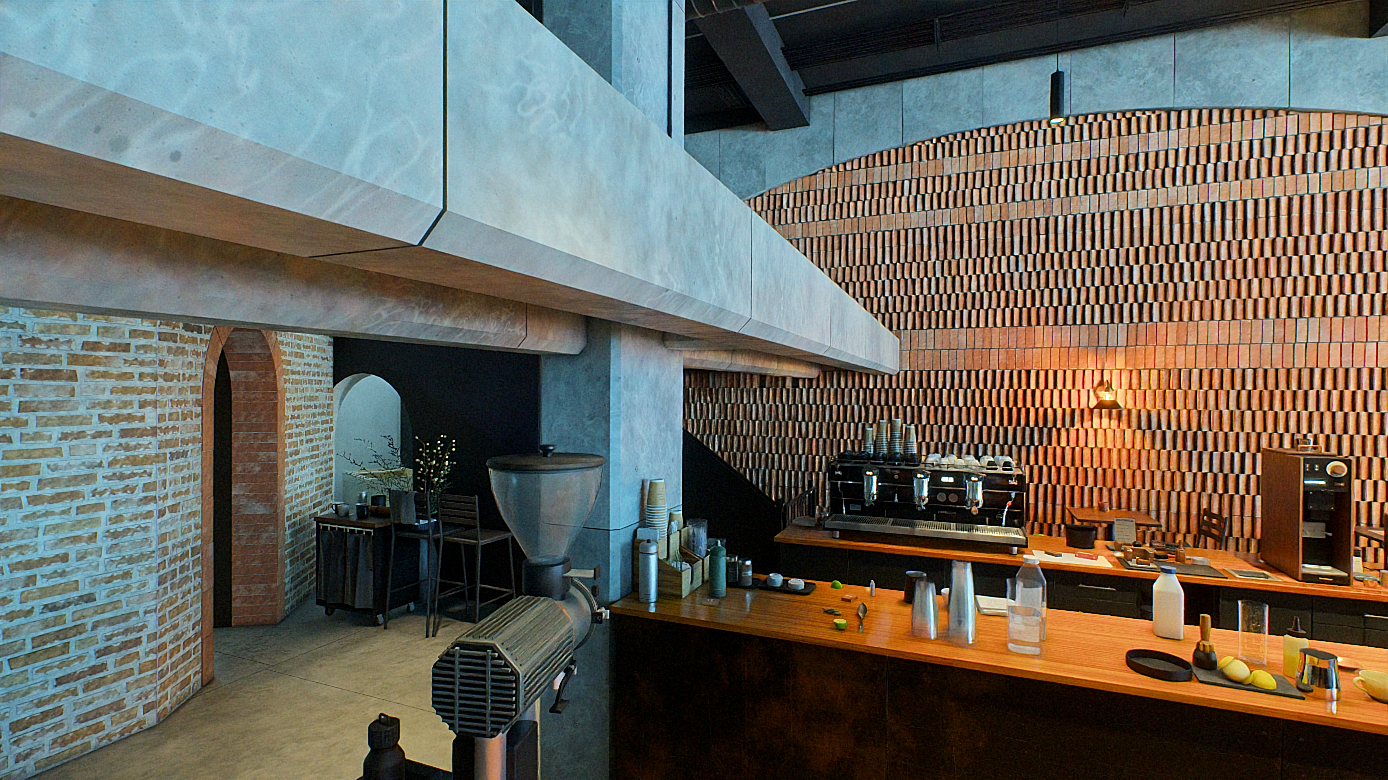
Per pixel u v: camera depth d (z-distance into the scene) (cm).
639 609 244.0
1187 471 567.6
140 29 47.8
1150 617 329.1
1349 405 523.5
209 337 388.8
